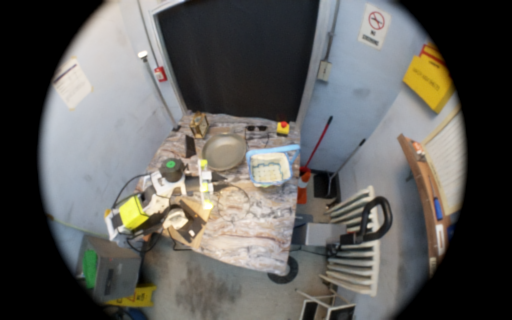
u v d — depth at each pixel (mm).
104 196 637
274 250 473
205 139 823
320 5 269
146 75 837
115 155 744
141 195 306
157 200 298
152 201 279
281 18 385
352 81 638
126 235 239
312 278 925
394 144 625
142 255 965
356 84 642
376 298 334
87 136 474
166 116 1255
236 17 409
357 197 848
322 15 298
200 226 511
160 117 1212
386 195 646
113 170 732
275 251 470
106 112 595
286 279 944
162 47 522
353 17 331
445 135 203
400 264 323
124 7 295
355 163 1138
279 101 766
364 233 325
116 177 764
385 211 254
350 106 786
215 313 729
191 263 1033
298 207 1377
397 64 404
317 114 930
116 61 525
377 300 317
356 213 749
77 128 386
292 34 434
